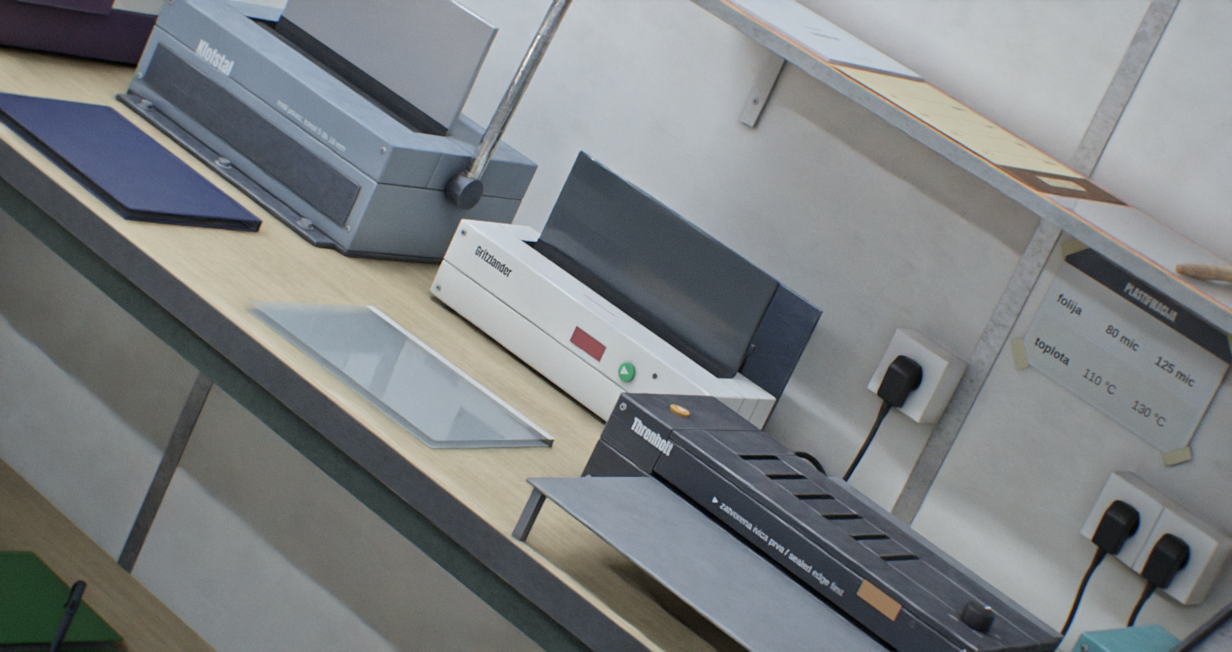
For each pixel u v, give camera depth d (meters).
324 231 3.592
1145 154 3.345
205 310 3.207
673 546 2.942
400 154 3.548
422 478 3.016
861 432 3.555
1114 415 3.351
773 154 3.646
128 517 4.285
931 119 3.267
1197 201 3.304
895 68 3.465
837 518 3.078
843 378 3.573
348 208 3.567
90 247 3.317
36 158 3.401
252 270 3.371
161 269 3.249
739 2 3.411
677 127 3.733
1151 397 3.324
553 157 3.848
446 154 3.610
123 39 3.884
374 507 3.103
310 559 4.072
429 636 3.941
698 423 3.155
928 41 3.520
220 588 4.171
